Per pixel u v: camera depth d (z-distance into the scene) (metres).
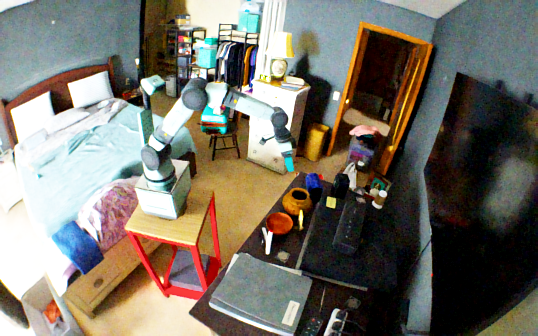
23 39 1.052
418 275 0.850
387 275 0.808
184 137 2.292
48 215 0.988
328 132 3.523
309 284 0.792
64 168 1.409
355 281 0.816
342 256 0.867
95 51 2.295
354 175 2.708
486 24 0.763
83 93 2.231
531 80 0.409
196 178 2.701
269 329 0.624
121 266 1.316
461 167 0.655
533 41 0.382
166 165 0.951
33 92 1.497
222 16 3.919
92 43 2.183
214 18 3.999
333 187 1.285
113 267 1.239
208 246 1.954
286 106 2.630
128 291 1.348
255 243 0.943
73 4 1.556
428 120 1.679
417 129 2.014
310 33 2.926
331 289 0.812
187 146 2.379
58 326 0.745
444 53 1.593
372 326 1.041
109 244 1.183
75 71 2.065
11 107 1.196
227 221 2.255
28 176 1.147
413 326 0.648
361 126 3.484
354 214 0.997
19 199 1.388
